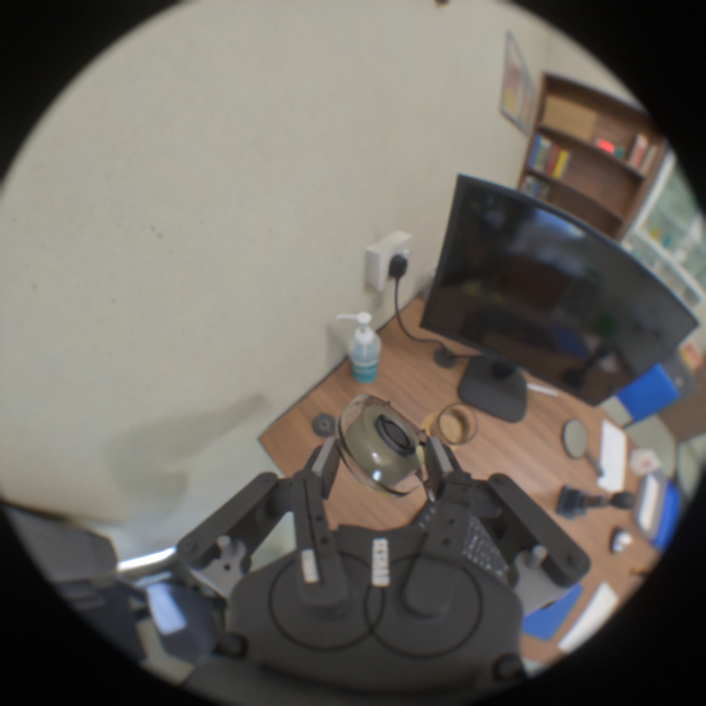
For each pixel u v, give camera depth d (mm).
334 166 201
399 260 350
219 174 129
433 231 487
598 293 156
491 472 336
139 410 188
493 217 201
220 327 234
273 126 126
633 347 139
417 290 651
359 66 108
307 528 51
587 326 194
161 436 236
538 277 212
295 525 52
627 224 461
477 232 229
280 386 411
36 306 51
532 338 279
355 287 396
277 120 123
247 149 129
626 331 141
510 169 695
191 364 227
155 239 123
